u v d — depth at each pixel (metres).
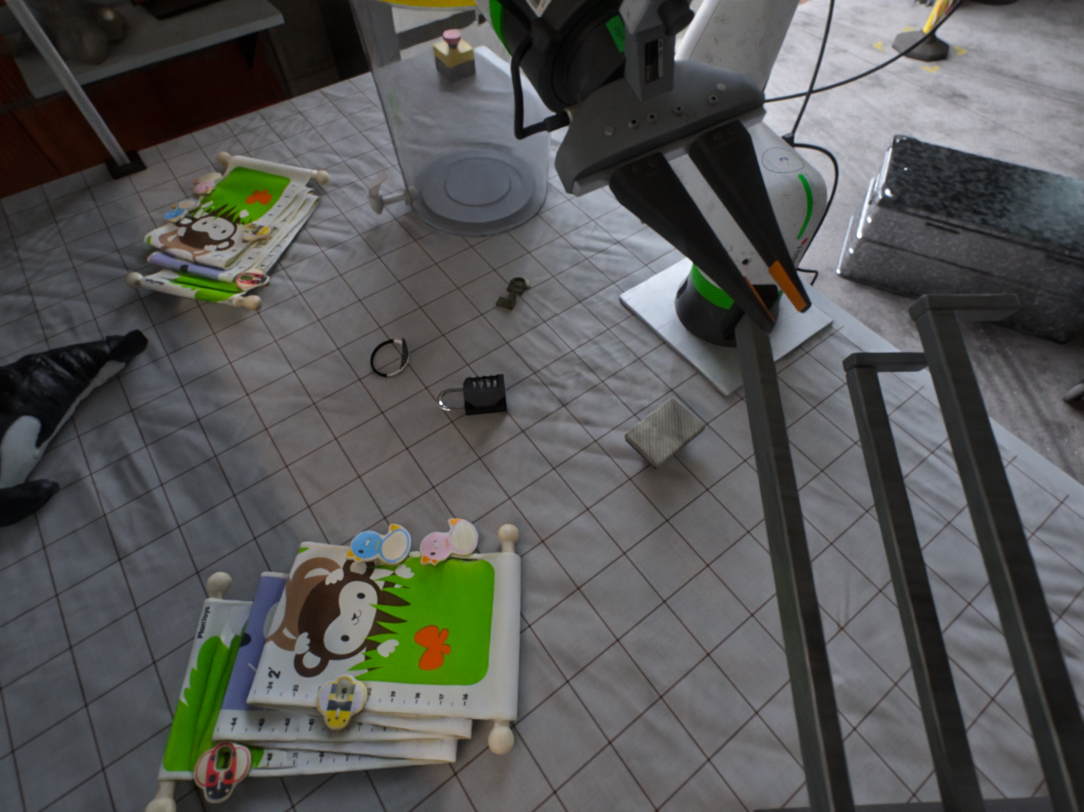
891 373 0.819
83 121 1.510
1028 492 0.718
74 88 0.952
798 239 0.684
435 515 0.700
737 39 0.675
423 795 0.545
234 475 0.729
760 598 0.647
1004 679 0.601
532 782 0.551
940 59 3.017
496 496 0.714
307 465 0.737
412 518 0.698
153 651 0.615
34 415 0.712
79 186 1.049
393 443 0.755
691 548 0.678
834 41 3.129
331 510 0.704
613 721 0.580
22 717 0.580
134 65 1.260
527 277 0.923
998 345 1.963
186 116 1.649
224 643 0.600
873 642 0.621
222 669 0.588
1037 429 1.780
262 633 0.610
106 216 1.003
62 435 0.761
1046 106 2.783
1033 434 1.770
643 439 0.711
